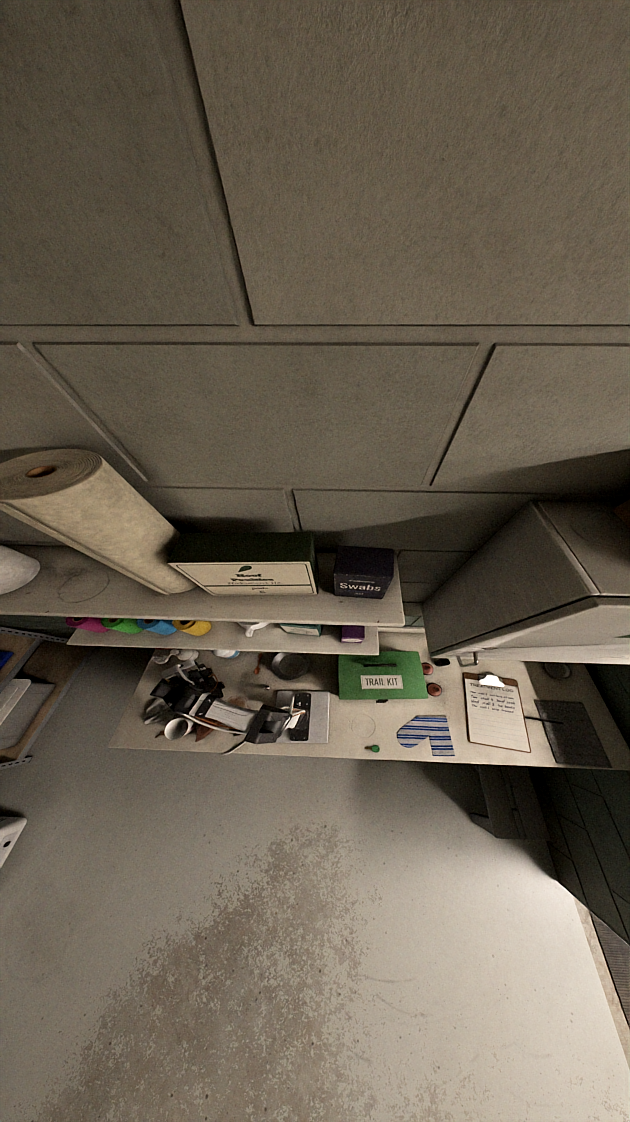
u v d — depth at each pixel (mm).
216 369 247
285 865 1366
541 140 139
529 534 394
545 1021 1091
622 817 1044
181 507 446
